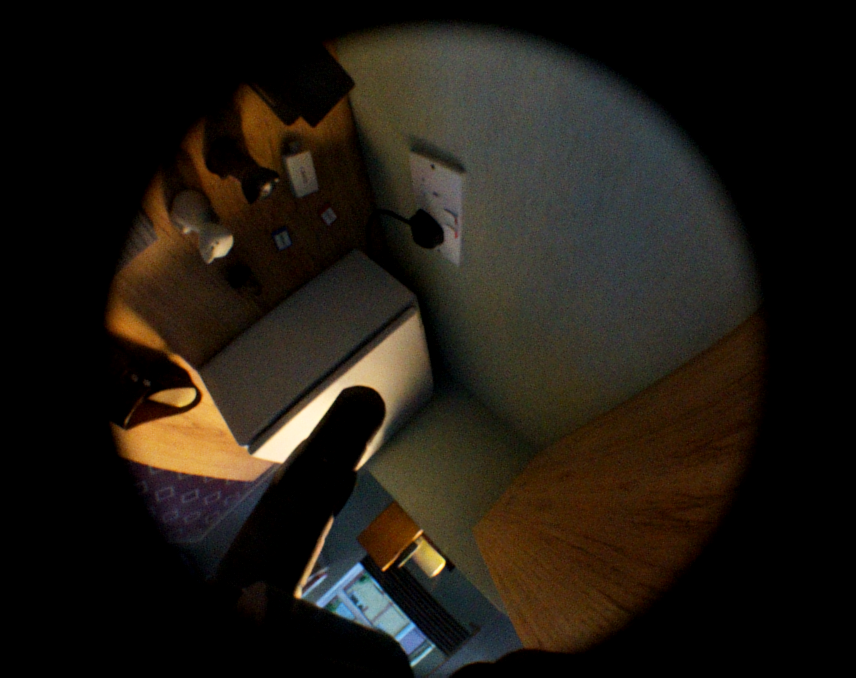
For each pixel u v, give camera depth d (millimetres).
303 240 438
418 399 755
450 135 282
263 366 425
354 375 441
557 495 320
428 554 873
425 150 323
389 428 731
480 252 385
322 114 272
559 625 128
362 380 470
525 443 798
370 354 437
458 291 503
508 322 454
